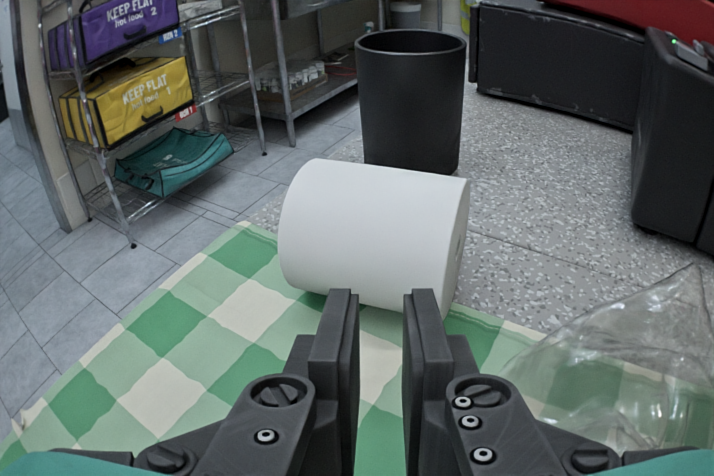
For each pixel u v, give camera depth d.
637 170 0.279
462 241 0.238
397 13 3.397
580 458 0.055
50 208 2.172
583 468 0.054
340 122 2.678
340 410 0.080
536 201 0.315
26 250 1.871
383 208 0.199
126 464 0.059
